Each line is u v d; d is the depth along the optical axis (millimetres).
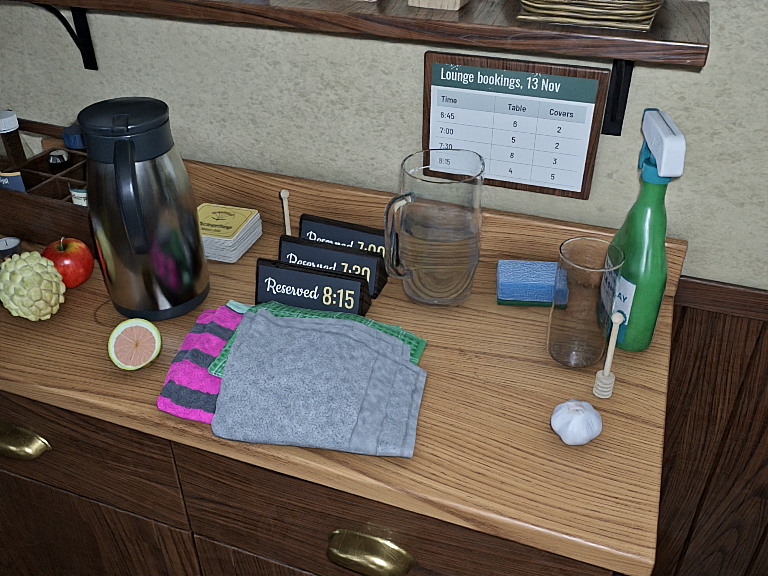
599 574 691
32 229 1084
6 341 902
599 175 955
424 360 869
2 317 944
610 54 699
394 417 761
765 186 889
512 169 978
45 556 1118
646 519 676
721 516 1187
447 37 745
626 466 729
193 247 915
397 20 754
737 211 917
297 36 1001
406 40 950
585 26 716
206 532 902
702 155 896
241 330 830
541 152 951
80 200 1025
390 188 1078
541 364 862
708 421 1099
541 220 990
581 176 950
